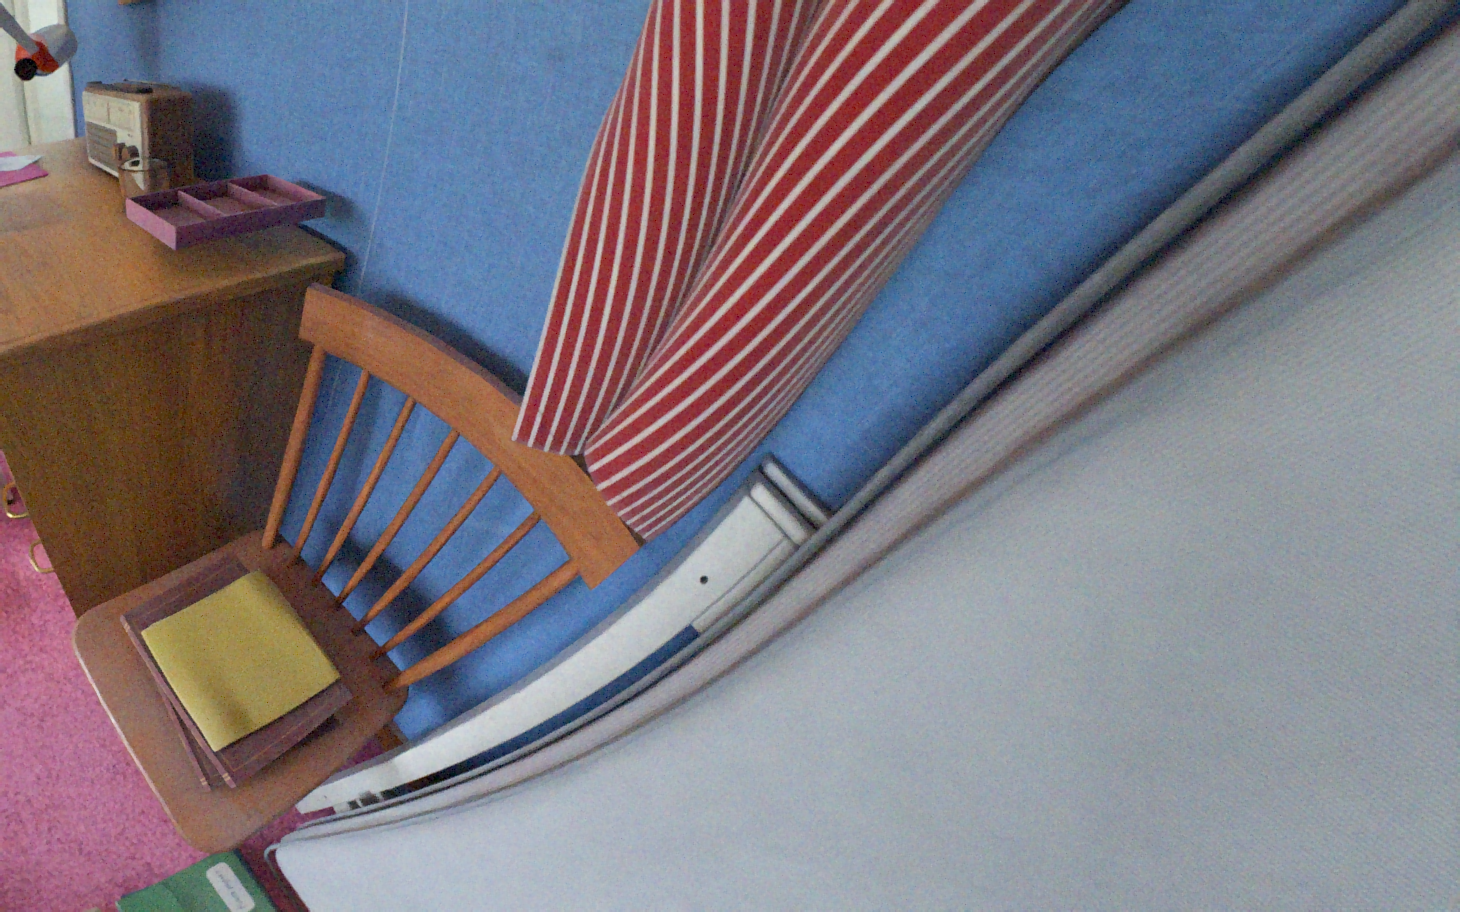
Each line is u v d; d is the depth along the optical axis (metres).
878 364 0.082
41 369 0.439
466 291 0.412
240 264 0.498
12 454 0.487
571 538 0.291
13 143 1.884
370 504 0.671
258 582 0.577
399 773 0.479
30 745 0.840
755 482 0.151
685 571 0.196
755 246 0.100
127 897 0.571
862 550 0.066
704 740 0.117
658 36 0.104
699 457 0.153
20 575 1.147
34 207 0.661
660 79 0.113
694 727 0.127
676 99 0.110
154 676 0.543
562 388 0.229
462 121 0.337
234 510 0.811
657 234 0.150
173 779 0.465
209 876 0.602
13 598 1.098
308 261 0.505
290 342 0.594
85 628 0.614
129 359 0.484
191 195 0.522
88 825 0.718
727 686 0.112
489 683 0.511
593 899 0.145
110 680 0.560
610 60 0.189
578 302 0.204
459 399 0.386
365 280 0.537
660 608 0.213
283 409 0.683
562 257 0.210
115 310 0.434
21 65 0.623
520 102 0.278
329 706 0.467
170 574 0.675
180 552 0.815
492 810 0.260
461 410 0.388
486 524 0.473
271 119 0.564
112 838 0.700
